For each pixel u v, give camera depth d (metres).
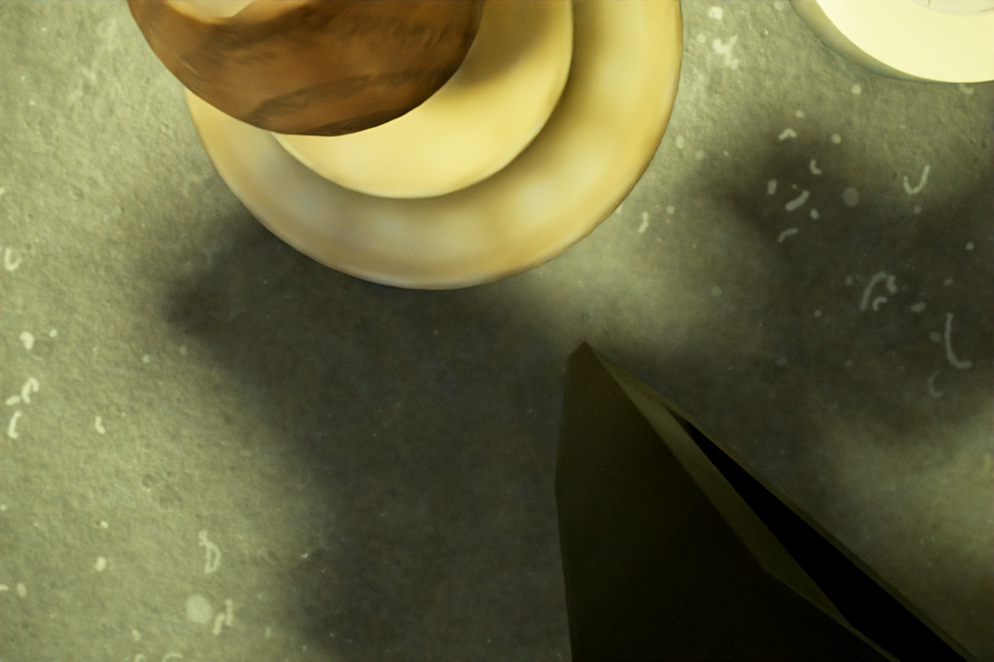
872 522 0.245
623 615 0.057
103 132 0.232
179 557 0.245
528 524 0.244
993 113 0.233
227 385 0.240
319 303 0.237
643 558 0.059
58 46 0.230
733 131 0.233
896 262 0.237
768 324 0.239
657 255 0.236
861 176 0.234
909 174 0.234
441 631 0.248
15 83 0.231
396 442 0.242
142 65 0.230
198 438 0.241
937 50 0.212
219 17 0.074
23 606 0.246
